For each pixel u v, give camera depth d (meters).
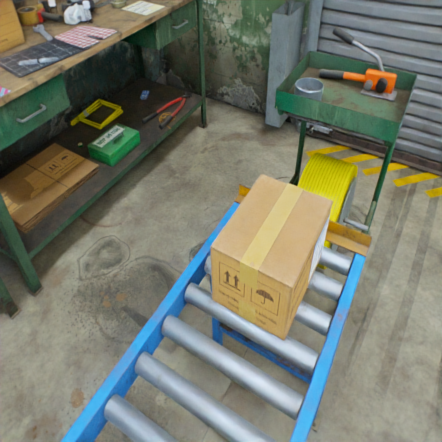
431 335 1.637
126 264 1.944
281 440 1.364
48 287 1.853
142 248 2.018
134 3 2.148
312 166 1.466
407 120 2.350
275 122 2.627
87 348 1.626
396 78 1.363
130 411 0.818
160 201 2.280
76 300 1.798
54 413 1.442
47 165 2.122
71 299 1.802
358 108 1.283
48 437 1.384
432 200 2.238
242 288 0.903
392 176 2.401
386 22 2.147
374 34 2.216
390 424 1.393
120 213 2.212
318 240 0.946
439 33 2.035
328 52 2.402
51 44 1.732
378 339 1.630
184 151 2.642
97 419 0.823
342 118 1.188
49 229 1.832
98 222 2.163
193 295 1.026
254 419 1.416
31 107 1.528
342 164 1.474
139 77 2.971
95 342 1.645
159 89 2.839
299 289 0.907
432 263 1.911
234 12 2.664
